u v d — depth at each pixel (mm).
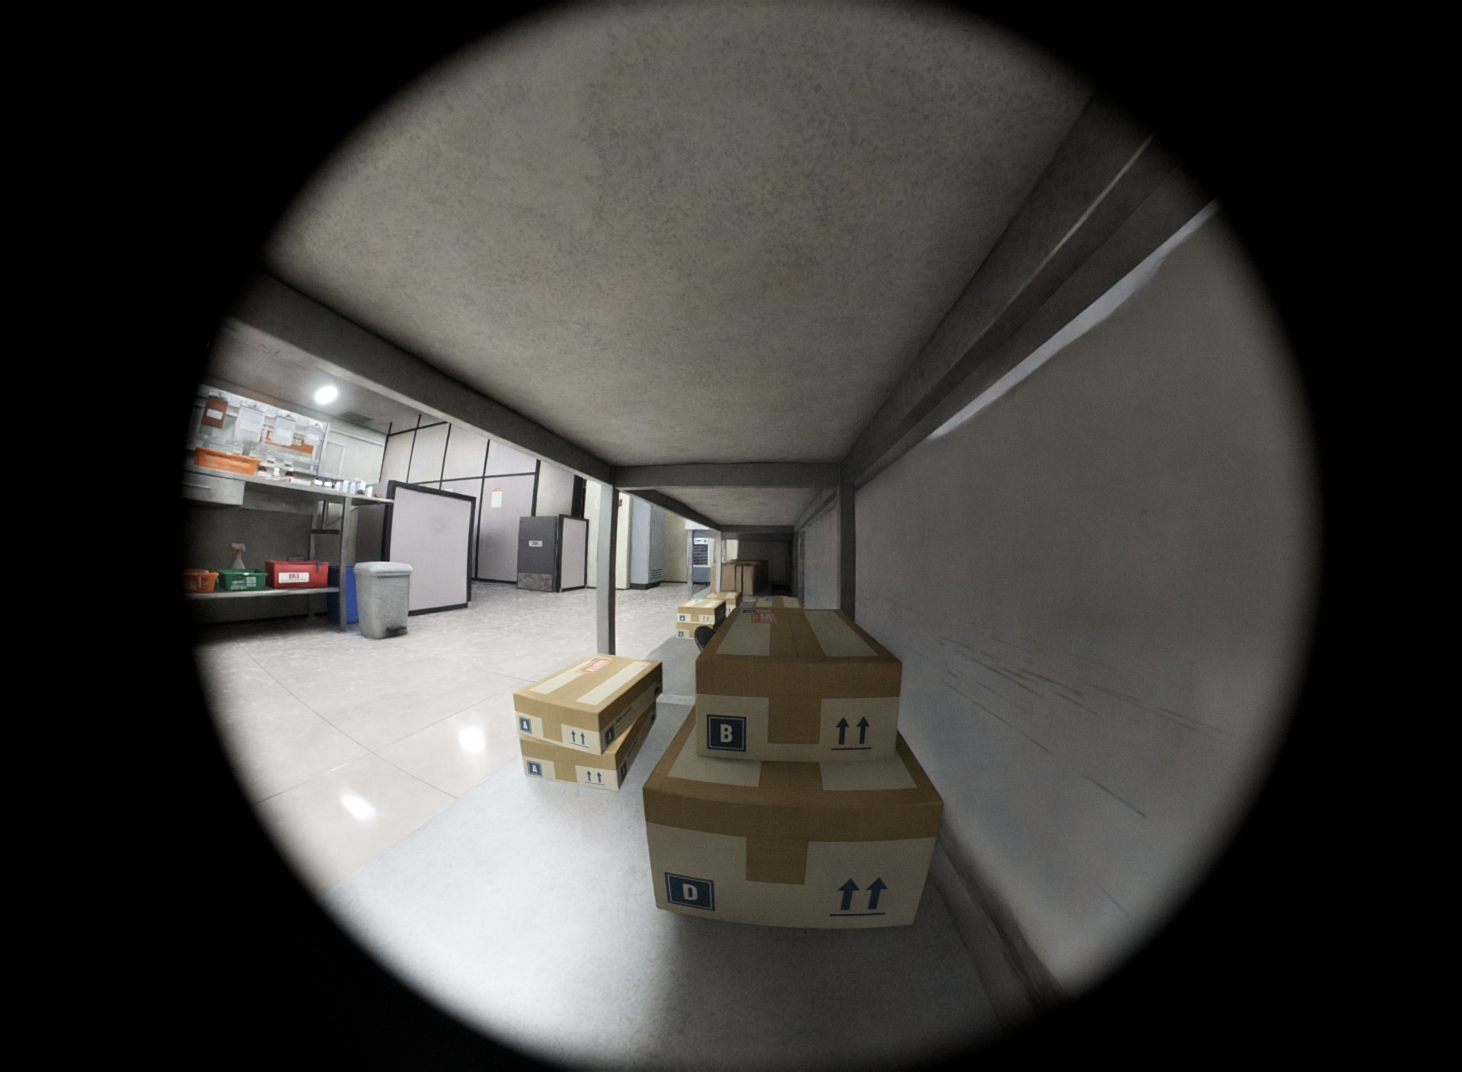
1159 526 129
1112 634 159
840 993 110
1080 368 179
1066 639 201
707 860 179
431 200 89
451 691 836
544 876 188
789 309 210
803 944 151
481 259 137
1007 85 50
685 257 163
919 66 54
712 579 2387
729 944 152
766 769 218
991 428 304
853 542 590
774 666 235
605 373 292
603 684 403
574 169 98
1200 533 102
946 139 81
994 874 208
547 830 243
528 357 250
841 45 52
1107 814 125
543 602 2722
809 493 932
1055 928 117
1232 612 80
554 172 97
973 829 264
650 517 4158
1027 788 208
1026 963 120
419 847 168
